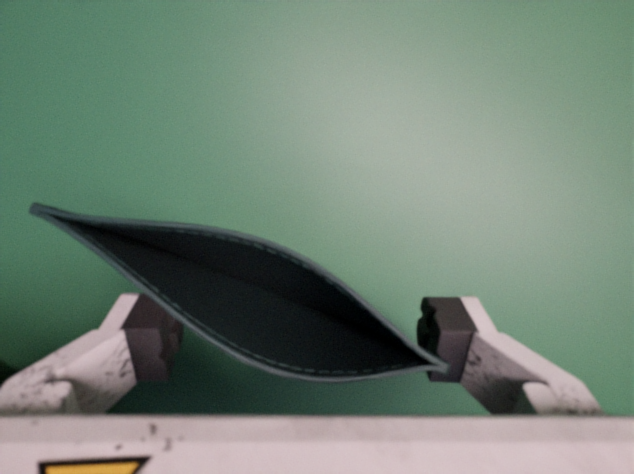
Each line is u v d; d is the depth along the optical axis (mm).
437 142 200
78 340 98
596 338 211
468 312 112
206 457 64
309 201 201
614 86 200
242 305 129
